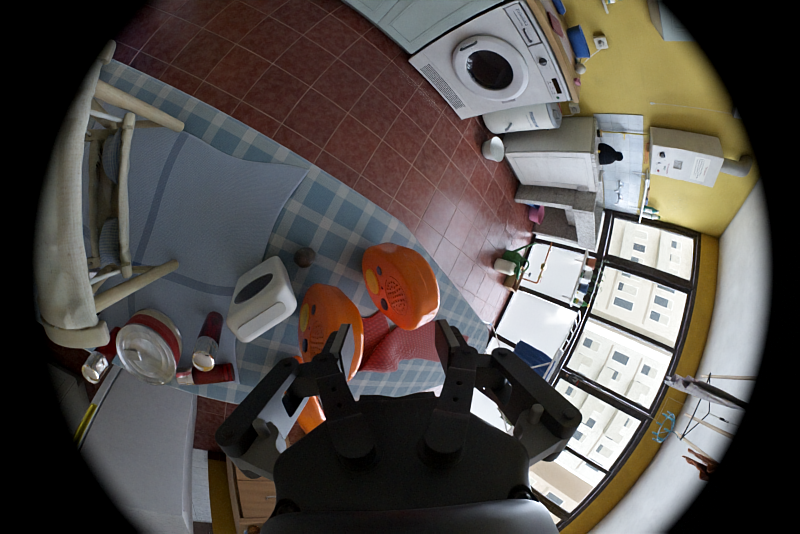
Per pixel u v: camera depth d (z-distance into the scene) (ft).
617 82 2.136
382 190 4.024
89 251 0.250
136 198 0.368
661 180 3.129
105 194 0.233
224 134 0.519
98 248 0.236
